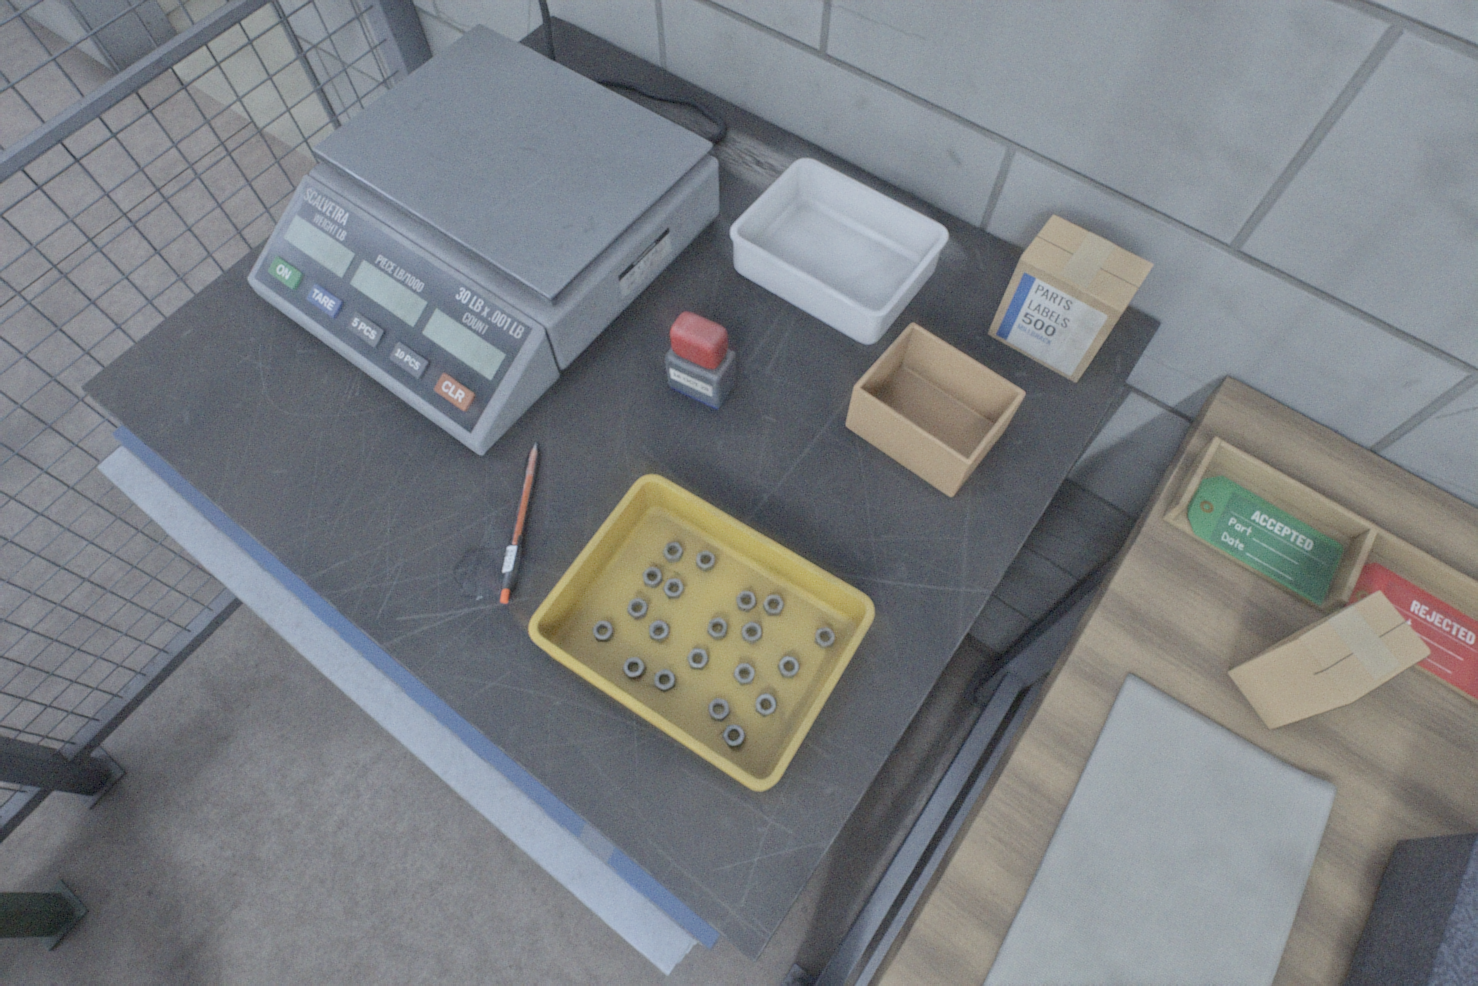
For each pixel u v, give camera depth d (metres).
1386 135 0.542
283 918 1.369
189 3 2.447
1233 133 0.604
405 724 0.648
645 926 0.585
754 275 0.771
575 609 0.638
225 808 1.446
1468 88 0.495
